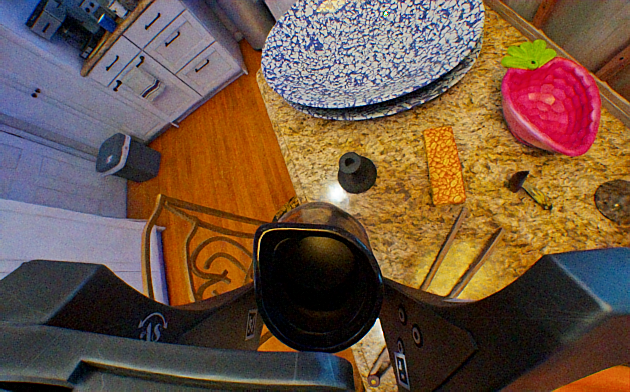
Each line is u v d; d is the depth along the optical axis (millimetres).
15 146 1494
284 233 74
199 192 1828
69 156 1875
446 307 58
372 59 394
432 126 341
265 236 73
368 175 355
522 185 256
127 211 2226
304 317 88
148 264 436
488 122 308
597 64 242
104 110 1740
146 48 1438
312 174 405
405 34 380
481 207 288
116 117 1845
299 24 441
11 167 1433
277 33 438
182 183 1948
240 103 1903
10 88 1290
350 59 413
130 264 1465
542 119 270
